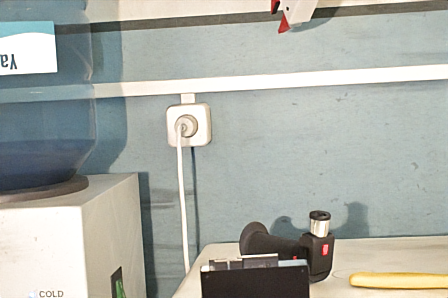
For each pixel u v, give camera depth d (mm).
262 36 1427
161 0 1440
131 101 1465
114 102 1468
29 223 1053
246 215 1463
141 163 1474
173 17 1441
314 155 1438
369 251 1242
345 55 1415
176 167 1468
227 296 861
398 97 1412
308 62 1423
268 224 1460
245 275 859
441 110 1406
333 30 1412
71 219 1046
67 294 1057
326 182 1441
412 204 1428
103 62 1463
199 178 1465
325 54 1418
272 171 1450
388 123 1418
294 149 1441
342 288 1048
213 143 1456
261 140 1446
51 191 1145
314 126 1433
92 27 1459
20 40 1088
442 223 1426
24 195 1124
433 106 1407
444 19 1390
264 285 860
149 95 1460
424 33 1396
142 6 1445
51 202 1101
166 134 1464
